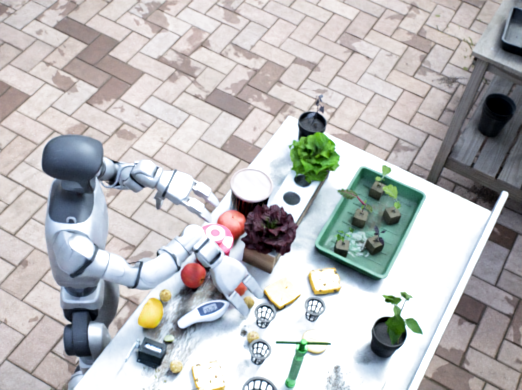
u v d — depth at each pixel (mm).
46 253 3239
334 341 2144
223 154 3673
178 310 2150
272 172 2491
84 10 4189
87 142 1855
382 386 2078
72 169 1832
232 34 4201
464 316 3270
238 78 3998
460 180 3736
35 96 3769
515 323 3277
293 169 2390
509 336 3235
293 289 2206
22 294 3109
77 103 3770
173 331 2108
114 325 3069
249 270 2255
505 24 3176
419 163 3777
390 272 2305
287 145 2569
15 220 3319
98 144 1875
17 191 3412
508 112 3531
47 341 2997
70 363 2956
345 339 2152
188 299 2173
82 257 1897
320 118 2563
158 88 3894
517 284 3401
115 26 4139
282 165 2514
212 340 2106
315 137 2383
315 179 2357
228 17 4283
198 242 2018
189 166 3606
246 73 4027
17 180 3448
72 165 1828
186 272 2154
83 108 3755
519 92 3781
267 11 4354
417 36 4362
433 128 3933
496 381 3103
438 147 3855
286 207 2300
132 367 2033
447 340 3192
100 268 1919
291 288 2207
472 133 3574
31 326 3028
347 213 2420
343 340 2149
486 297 3341
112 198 3445
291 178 2370
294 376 1997
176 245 2000
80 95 3804
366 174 2496
